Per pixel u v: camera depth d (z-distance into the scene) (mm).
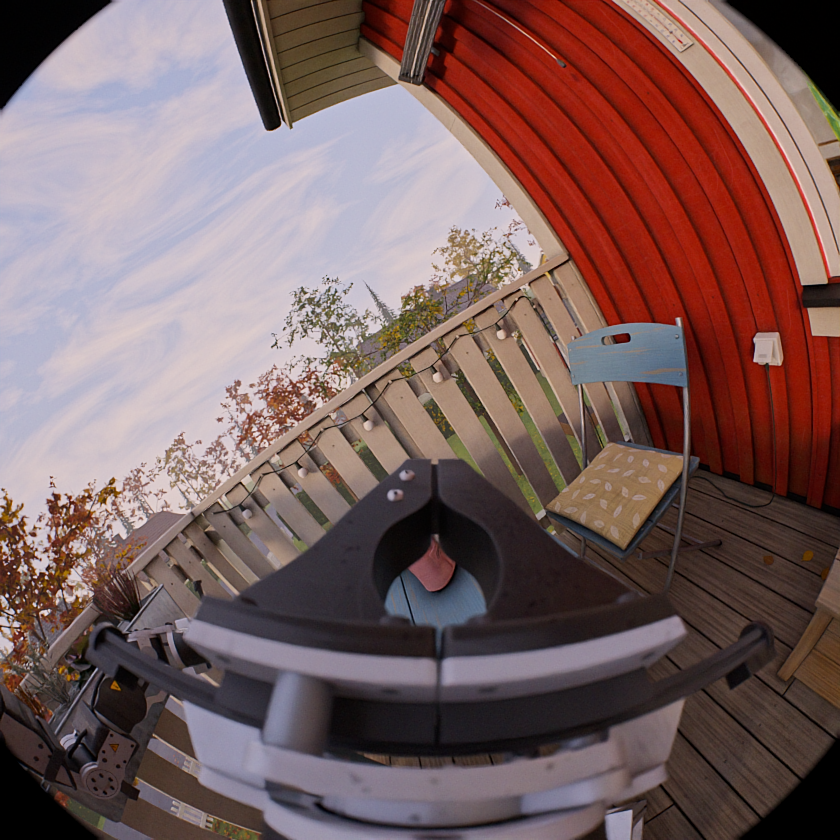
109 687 151
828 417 355
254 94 918
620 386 1269
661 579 830
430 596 531
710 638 519
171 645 256
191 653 266
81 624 330
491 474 1215
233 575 1047
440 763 654
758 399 636
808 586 335
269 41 561
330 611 53
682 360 541
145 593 603
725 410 808
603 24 229
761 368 579
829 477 388
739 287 528
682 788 191
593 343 827
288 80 904
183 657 257
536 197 1024
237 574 1074
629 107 428
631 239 805
